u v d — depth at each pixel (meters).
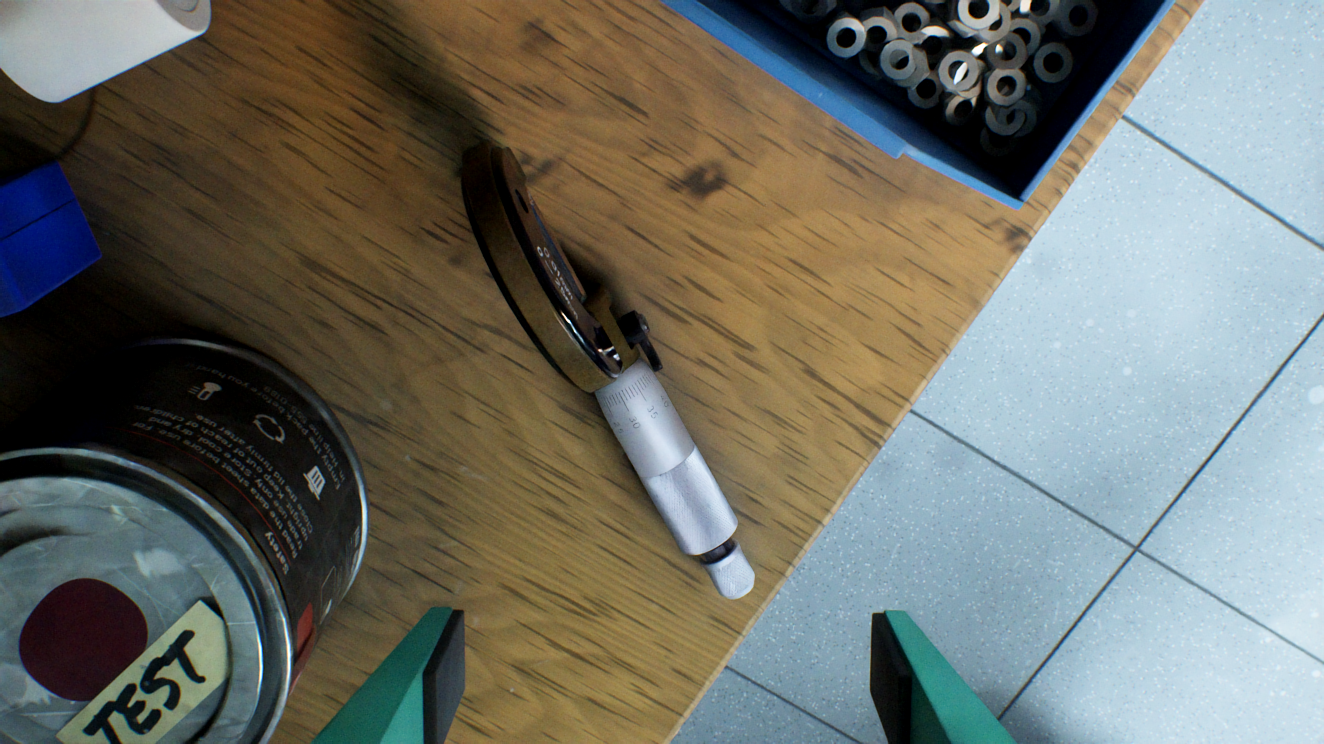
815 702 1.468
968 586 1.420
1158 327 1.330
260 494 0.379
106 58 0.373
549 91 0.405
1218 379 1.343
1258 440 1.360
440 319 0.428
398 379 0.434
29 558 0.365
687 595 0.452
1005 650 1.440
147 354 0.417
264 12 0.402
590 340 0.374
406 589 0.456
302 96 0.409
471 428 0.438
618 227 0.417
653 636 0.457
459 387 0.434
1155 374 1.344
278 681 0.377
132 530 0.363
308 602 0.387
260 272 0.425
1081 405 1.357
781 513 0.442
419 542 0.451
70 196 0.416
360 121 0.410
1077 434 1.366
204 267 0.426
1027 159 0.390
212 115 0.411
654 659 0.460
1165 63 1.256
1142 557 1.402
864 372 0.427
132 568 0.365
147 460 0.358
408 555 0.452
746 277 0.420
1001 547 1.405
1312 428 1.354
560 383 0.432
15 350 0.436
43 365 0.438
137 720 0.378
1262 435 1.358
